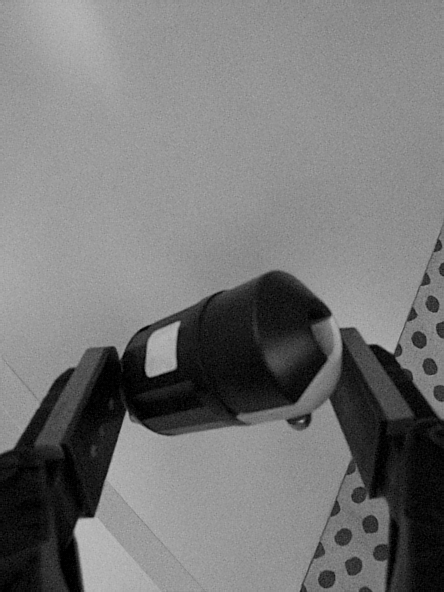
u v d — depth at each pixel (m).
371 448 0.075
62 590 0.051
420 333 0.219
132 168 0.221
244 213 0.222
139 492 0.197
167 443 0.201
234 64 0.236
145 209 0.218
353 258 0.223
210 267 0.216
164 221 0.218
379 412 0.071
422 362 0.216
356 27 0.246
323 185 0.228
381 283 0.222
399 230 0.228
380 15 0.249
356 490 0.204
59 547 0.068
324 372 0.077
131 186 0.220
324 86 0.238
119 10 0.236
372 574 0.198
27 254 0.210
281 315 0.076
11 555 0.051
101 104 0.226
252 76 0.235
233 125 0.230
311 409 0.080
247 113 0.232
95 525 0.193
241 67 0.236
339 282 0.221
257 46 0.239
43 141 0.220
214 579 0.193
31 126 0.221
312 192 0.227
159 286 0.213
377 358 0.093
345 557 0.198
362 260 0.223
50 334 0.205
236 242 0.219
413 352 0.217
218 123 0.229
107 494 0.195
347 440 0.092
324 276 0.220
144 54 0.232
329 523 0.200
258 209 0.223
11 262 0.209
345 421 0.093
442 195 0.233
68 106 0.224
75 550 0.071
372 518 0.202
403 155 0.235
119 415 0.103
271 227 0.222
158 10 0.238
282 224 0.223
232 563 0.195
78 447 0.075
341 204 0.227
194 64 0.234
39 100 0.223
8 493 0.060
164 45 0.234
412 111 0.240
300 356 0.075
